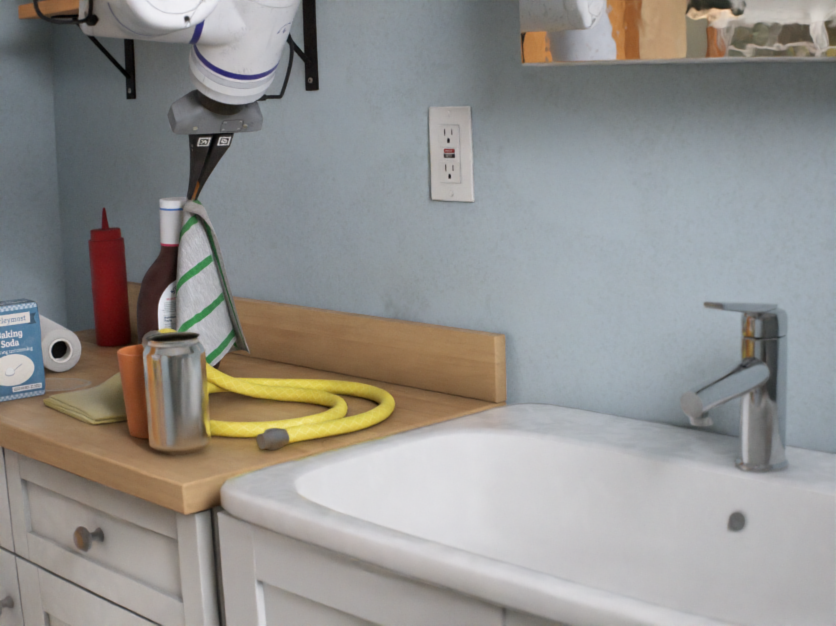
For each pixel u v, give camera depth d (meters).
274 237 1.970
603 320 1.562
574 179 1.564
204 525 1.396
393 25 1.738
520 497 1.484
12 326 1.748
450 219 1.714
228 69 1.527
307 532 1.224
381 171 1.791
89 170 2.311
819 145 1.329
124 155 2.226
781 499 1.262
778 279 1.387
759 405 1.284
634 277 1.522
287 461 1.448
